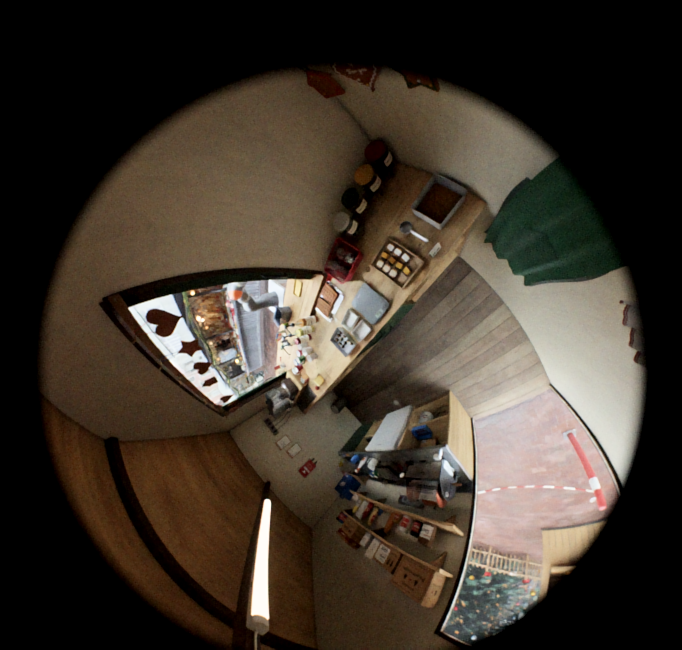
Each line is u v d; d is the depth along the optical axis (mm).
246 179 174
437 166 174
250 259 426
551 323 286
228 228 271
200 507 535
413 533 603
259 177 189
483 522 1487
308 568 695
